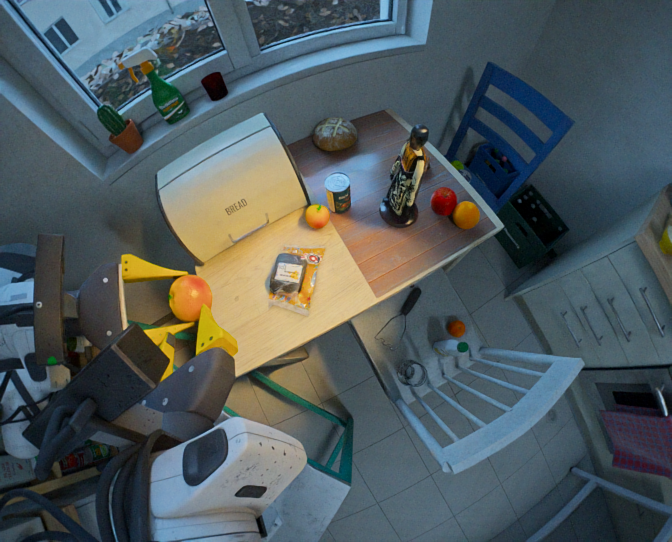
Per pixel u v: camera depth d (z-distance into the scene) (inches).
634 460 17.60
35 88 9.01
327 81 24.08
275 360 28.59
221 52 18.43
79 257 23.92
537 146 24.95
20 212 13.54
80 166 15.90
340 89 25.87
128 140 17.97
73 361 32.39
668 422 12.79
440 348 27.23
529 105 22.95
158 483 2.88
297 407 45.15
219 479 3.08
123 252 29.02
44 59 7.68
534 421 12.44
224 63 19.15
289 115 26.29
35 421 2.36
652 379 16.76
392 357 30.53
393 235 23.84
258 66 21.94
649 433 15.48
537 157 25.66
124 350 3.07
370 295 22.07
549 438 36.99
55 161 13.48
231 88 21.43
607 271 22.27
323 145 26.83
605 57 16.98
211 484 2.99
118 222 24.61
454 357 29.74
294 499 18.03
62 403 2.60
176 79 17.81
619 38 13.12
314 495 18.12
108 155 20.12
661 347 15.60
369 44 23.16
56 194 15.82
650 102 14.55
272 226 25.37
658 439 13.86
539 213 47.55
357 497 37.90
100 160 19.06
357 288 22.39
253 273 23.70
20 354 4.46
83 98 13.03
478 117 42.42
